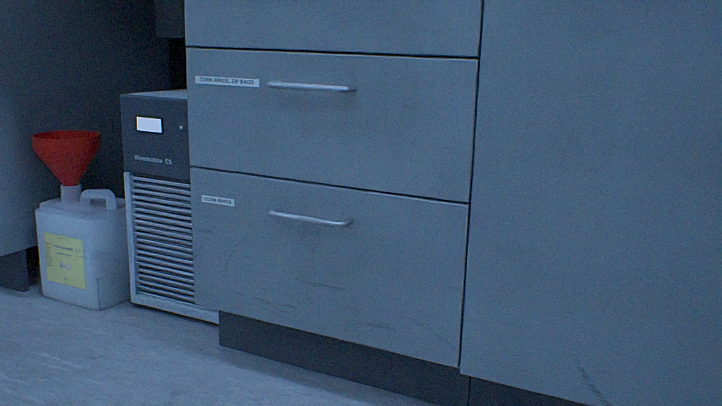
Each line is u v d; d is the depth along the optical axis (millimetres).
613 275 868
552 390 937
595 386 908
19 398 1086
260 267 1120
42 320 1378
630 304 866
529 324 932
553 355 926
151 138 1333
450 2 891
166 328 1357
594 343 897
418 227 977
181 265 1373
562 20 834
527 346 940
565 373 923
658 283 846
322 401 1102
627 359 882
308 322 1099
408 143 958
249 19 1033
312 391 1132
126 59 1706
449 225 955
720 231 803
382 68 952
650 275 848
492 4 867
